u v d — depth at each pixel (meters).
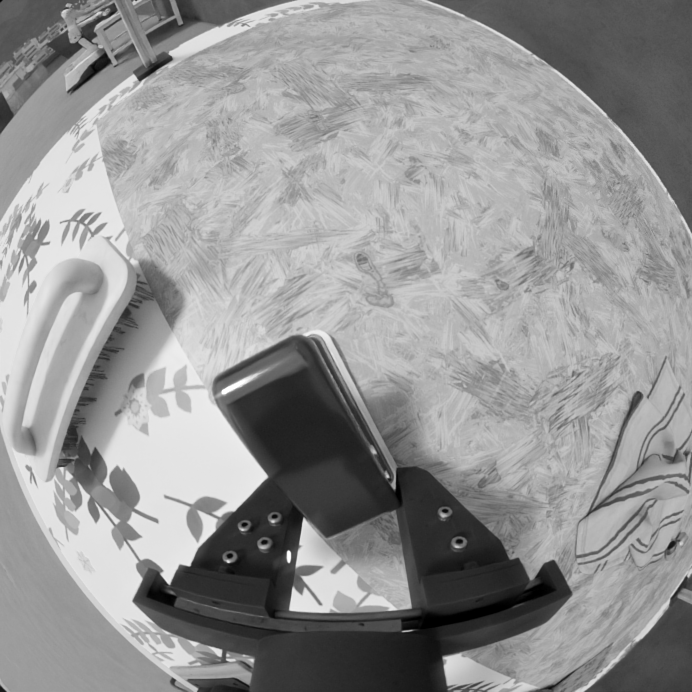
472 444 0.188
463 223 0.210
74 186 0.223
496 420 0.190
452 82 0.238
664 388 0.192
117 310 0.157
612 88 0.312
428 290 0.202
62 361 0.148
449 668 0.156
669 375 0.194
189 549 0.176
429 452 0.187
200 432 0.190
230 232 0.207
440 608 0.069
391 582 0.173
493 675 0.149
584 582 0.165
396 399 0.192
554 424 0.190
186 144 0.222
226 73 0.240
